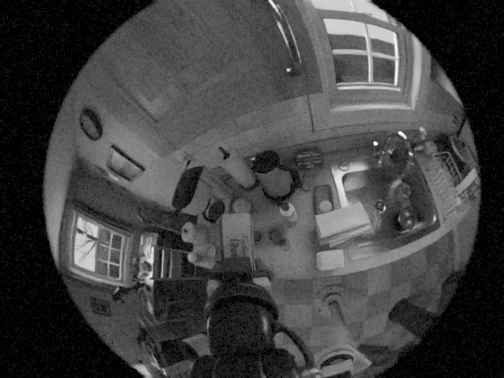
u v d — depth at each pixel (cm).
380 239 48.1
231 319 5.8
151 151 62.8
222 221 19.7
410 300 37.6
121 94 9.2
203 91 14.2
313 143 59.6
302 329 81.4
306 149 63.7
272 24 6.0
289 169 45.3
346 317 70.9
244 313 6.4
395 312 39.9
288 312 97.9
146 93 11.6
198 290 145.6
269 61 10.9
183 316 127.9
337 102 44.5
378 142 51.0
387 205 53.0
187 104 15.7
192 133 21.3
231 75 12.6
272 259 52.1
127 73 6.5
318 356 16.1
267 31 7.0
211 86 13.7
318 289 100.2
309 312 90.4
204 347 36.3
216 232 70.0
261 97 15.9
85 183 62.8
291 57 8.0
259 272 14.1
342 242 43.8
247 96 15.7
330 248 44.9
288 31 5.2
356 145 56.5
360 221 40.5
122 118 13.5
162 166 78.1
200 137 57.9
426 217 29.7
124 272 99.2
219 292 8.4
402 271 64.1
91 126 24.7
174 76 10.9
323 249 45.9
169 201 142.0
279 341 79.6
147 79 9.5
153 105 14.2
